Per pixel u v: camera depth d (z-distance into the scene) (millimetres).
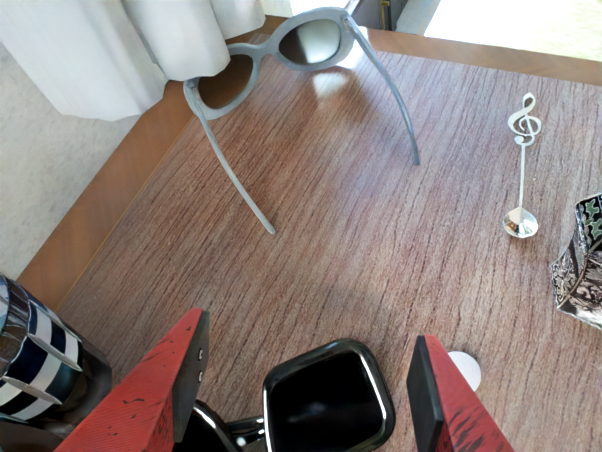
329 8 397
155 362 126
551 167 353
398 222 353
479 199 351
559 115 376
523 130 373
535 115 380
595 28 787
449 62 426
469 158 370
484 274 321
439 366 134
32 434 322
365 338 314
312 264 349
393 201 363
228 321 338
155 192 411
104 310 361
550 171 352
